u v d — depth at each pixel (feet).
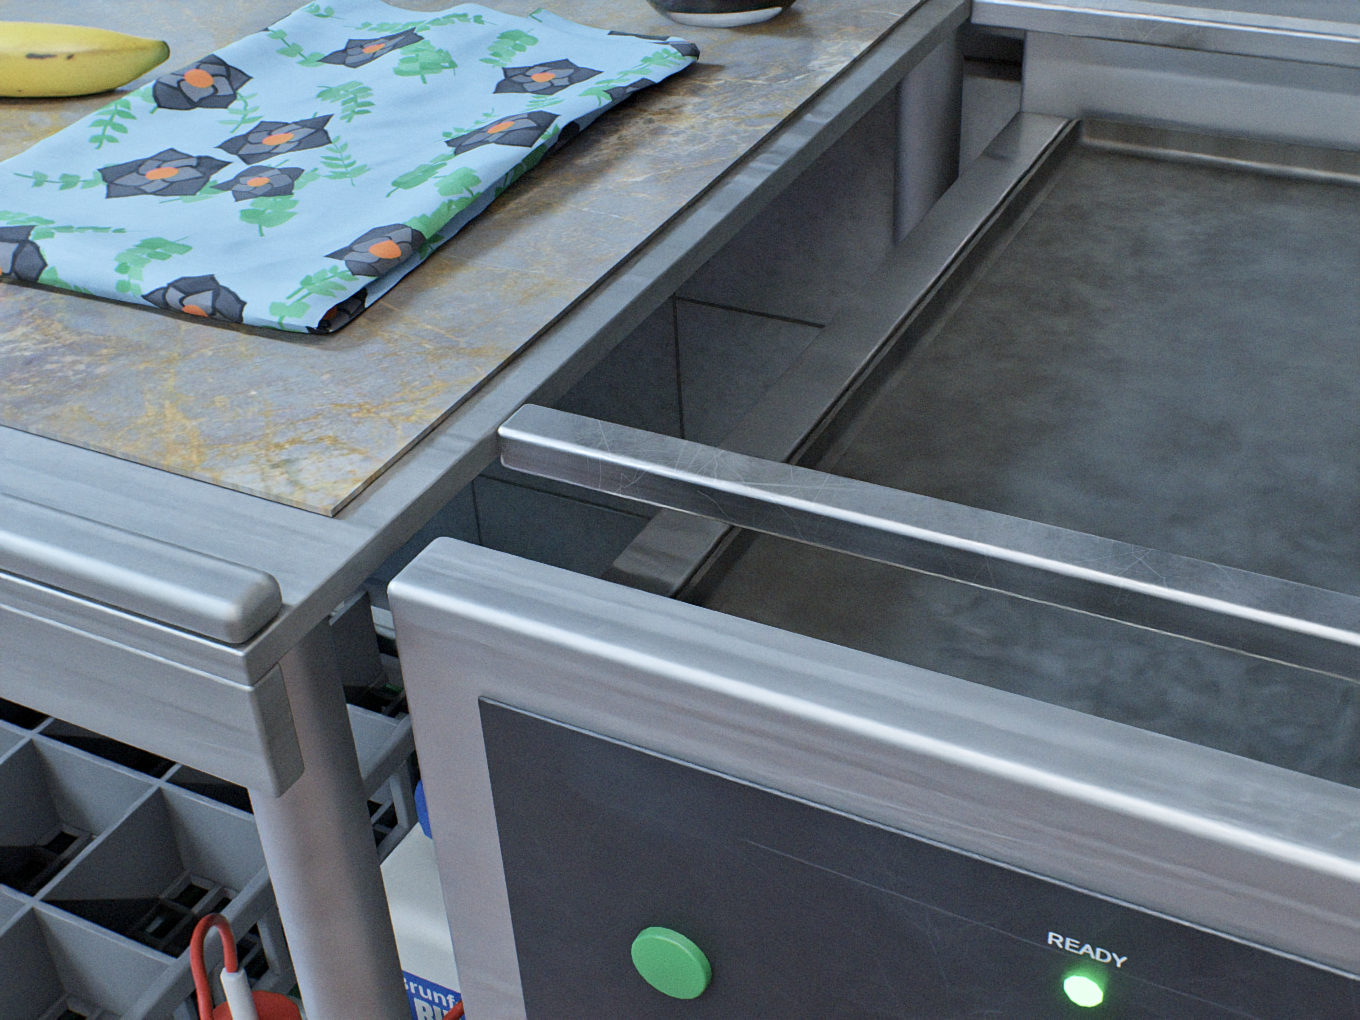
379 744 4.102
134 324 2.067
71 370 1.982
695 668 1.525
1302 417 2.340
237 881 3.963
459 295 2.084
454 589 1.638
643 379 4.225
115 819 4.078
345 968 2.005
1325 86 2.892
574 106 2.402
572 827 1.701
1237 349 2.497
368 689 4.557
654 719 1.569
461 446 1.822
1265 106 2.955
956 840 1.470
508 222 2.245
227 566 1.586
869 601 2.059
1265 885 1.337
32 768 4.086
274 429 1.851
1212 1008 1.424
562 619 1.592
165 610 1.572
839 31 2.767
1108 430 2.339
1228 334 2.534
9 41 2.633
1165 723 1.858
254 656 1.569
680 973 1.721
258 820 1.900
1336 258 2.710
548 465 1.839
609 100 2.441
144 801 3.866
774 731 1.504
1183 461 2.268
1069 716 1.447
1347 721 1.845
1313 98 2.911
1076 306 2.628
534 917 1.814
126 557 1.607
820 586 2.088
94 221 2.231
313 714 1.804
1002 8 2.892
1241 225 2.822
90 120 2.479
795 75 2.619
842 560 2.129
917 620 2.025
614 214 2.248
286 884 1.931
